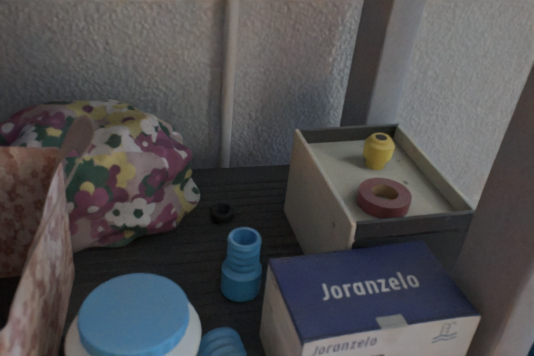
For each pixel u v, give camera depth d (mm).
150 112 757
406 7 626
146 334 407
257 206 721
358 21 752
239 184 757
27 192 537
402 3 622
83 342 409
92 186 575
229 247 560
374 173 624
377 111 694
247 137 810
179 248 644
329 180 573
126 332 407
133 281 446
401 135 673
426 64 815
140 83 731
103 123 609
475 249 496
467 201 565
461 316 468
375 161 618
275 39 736
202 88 750
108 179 581
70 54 690
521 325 472
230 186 751
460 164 942
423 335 466
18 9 649
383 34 641
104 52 698
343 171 622
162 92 745
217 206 690
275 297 487
